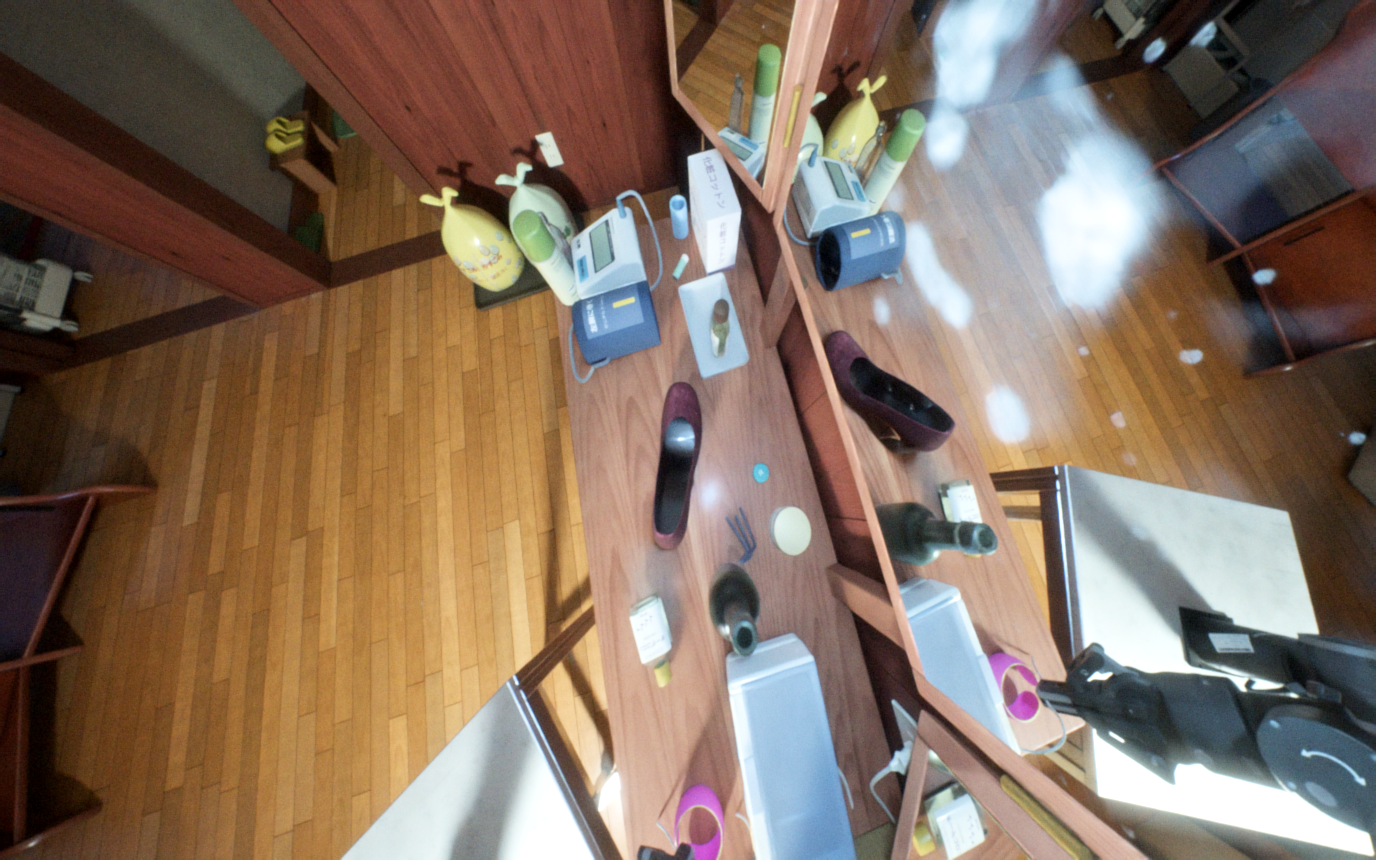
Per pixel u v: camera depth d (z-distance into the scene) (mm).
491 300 1440
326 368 1371
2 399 1310
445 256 1499
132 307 1441
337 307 1439
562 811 418
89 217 976
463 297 1449
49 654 1054
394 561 1194
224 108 1312
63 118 828
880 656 432
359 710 1083
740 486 516
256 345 1396
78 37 968
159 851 988
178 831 1000
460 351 1389
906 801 230
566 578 1184
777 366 562
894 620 306
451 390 1348
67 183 898
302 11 784
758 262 607
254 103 1428
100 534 1210
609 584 483
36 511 1114
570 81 1092
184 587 1168
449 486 1258
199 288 1464
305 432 1306
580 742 1067
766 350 569
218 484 1256
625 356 566
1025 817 161
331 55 863
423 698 1093
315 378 1360
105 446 1291
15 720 971
